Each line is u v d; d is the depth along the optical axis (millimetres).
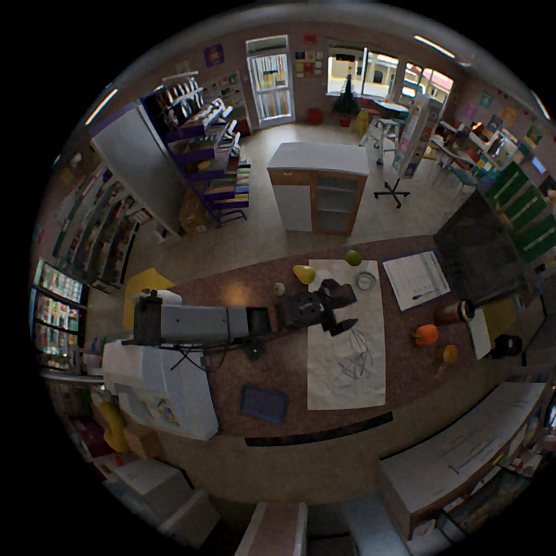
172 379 360
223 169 1194
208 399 464
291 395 508
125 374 236
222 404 484
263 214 1953
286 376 530
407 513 309
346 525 649
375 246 688
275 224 1897
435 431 1131
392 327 582
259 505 756
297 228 1710
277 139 2693
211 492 783
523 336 1374
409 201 2067
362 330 579
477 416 916
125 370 242
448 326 576
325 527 643
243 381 519
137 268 1754
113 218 1489
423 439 1113
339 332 402
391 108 2262
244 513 690
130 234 1840
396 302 611
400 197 2085
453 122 2530
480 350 579
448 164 2363
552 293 1175
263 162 2370
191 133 729
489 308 720
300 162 1012
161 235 1649
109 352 260
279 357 550
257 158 2431
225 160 1340
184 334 227
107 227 1368
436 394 1281
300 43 912
